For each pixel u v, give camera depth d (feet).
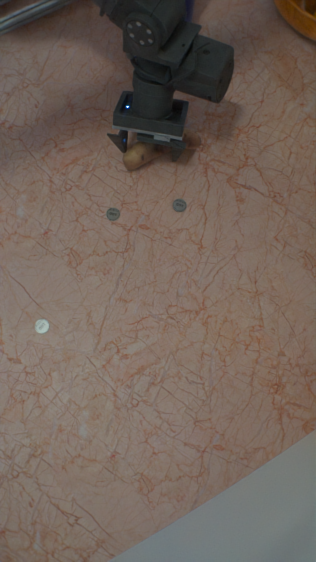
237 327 2.286
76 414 2.160
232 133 2.529
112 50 2.627
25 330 2.240
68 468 2.101
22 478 2.080
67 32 2.647
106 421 2.159
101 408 2.172
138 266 2.336
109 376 2.208
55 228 2.363
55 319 2.259
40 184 2.415
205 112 2.553
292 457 1.993
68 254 2.335
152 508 2.074
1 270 2.302
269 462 2.120
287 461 1.982
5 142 2.464
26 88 2.547
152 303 2.296
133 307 2.288
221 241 2.383
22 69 2.576
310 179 2.486
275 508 1.569
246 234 2.398
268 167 2.491
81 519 2.049
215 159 2.488
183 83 1.825
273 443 2.164
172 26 1.620
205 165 2.477
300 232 2.413
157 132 2.069
